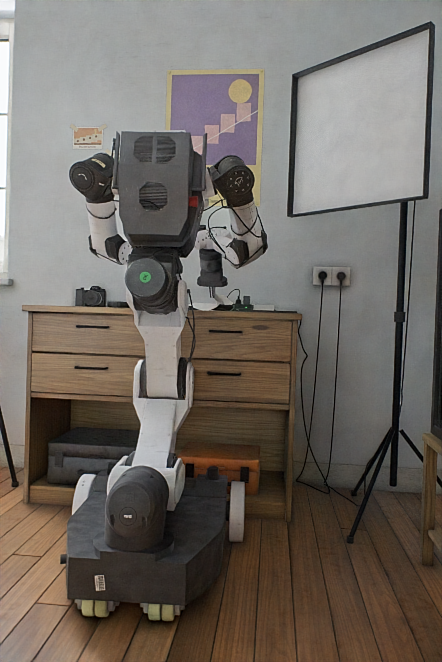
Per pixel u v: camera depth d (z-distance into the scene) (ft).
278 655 4.010
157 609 4.319
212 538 4.752
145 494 4.316
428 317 7.909
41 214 8.480
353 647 4.139
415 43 5.384
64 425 8.131
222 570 5.323
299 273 8.089
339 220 8.017
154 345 5.608
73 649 4.001
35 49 8.448
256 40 8.099
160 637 4.186
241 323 6.638
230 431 8.119
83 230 8.415
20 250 8.524
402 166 5.464
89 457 6.990
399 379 6.710
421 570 5.464
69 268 8.448
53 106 8.433
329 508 7.171
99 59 8.347
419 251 7.908
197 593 4.484
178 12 8.212
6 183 9.019
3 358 8.580
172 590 4.262
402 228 6.678
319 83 6.220
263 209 8.128
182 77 8.212
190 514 5.307
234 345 6.651
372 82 5.716
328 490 7.954
